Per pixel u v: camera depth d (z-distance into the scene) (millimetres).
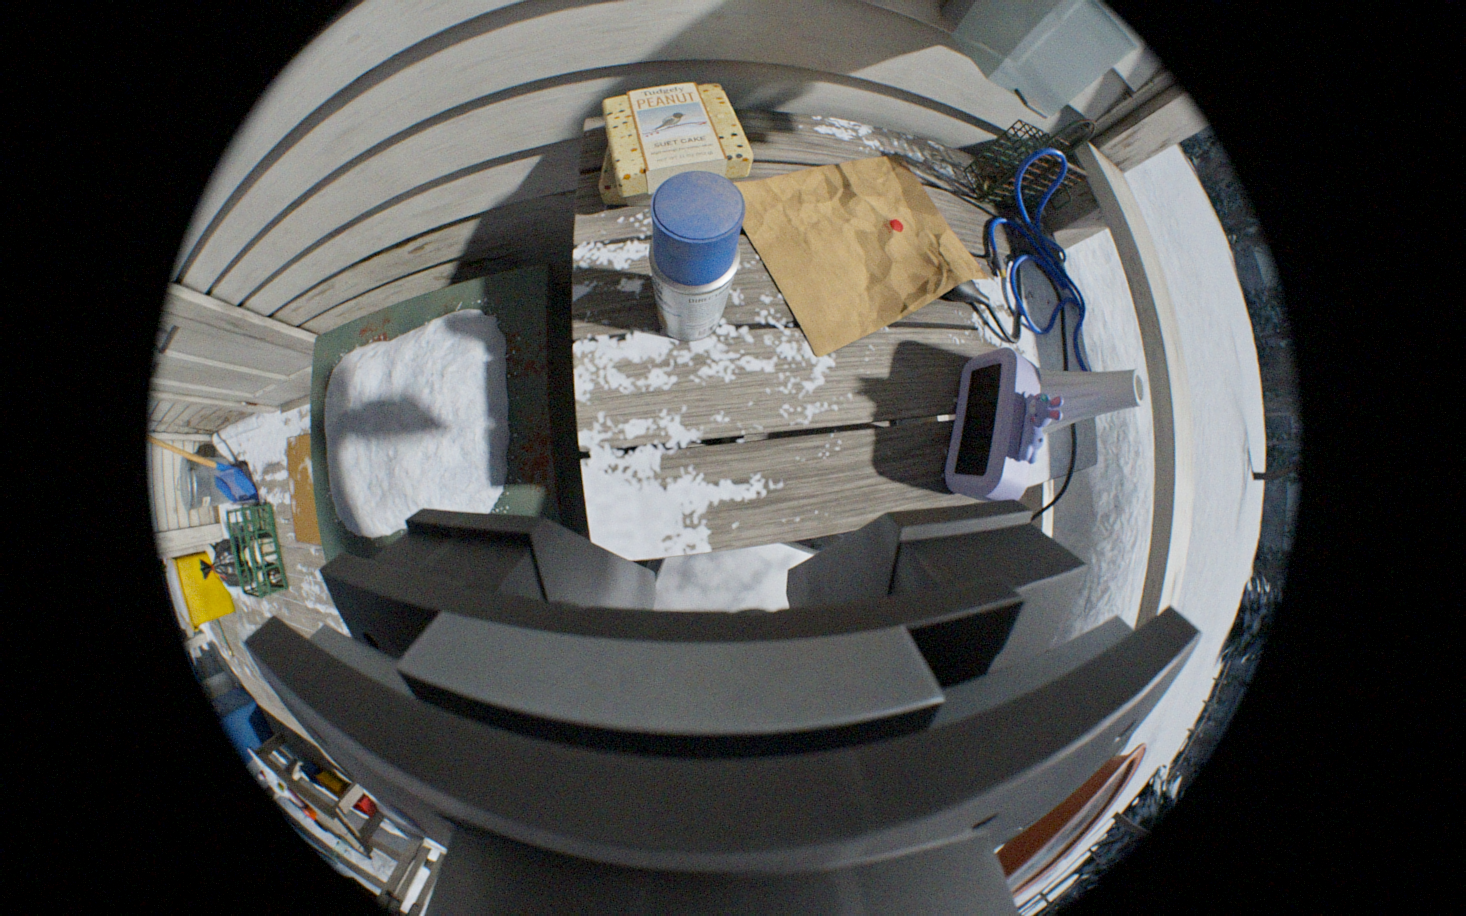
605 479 288
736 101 312
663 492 293
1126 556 566
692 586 326
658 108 235
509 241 517
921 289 311
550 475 468
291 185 157
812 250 311
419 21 87
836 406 311
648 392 294
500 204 415
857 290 315
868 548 55
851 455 312
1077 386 255
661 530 292
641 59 233
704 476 298
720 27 204
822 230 313
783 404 306
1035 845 126
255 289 262
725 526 298
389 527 425
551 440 471
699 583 327
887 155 328
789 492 305
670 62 249
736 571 331
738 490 300
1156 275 229
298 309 406
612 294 292
